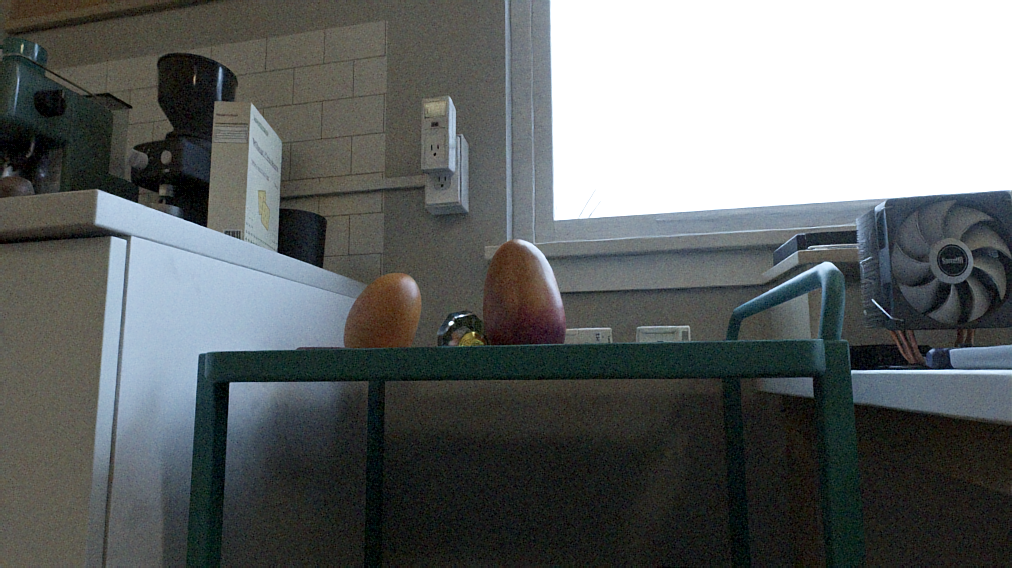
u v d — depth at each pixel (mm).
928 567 872
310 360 508
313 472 843
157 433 558
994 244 560
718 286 977
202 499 545
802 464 802
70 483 493
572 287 1027
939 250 567
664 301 1001
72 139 1007
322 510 866
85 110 1034
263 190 863
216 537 553
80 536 485
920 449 475
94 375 501
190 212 982
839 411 439
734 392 833
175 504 578
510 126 1153
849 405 438
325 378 505
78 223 500
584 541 982
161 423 564
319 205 1169
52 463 500
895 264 580
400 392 1084
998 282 555
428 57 1156
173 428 579
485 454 1036
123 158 1289
